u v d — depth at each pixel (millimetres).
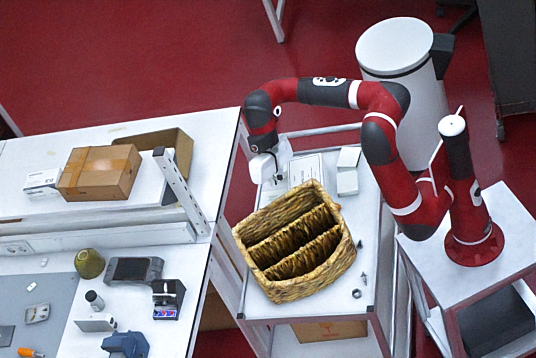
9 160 4025
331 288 2931
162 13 5759
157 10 5805
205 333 4119
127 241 3341
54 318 3329
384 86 2515
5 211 3272
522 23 3469
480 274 2887
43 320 3335
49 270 3493
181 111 5101
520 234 2904
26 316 3386
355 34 4846
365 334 3139
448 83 4346
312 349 3223
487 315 3271
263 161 2726
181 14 5661
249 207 4449
